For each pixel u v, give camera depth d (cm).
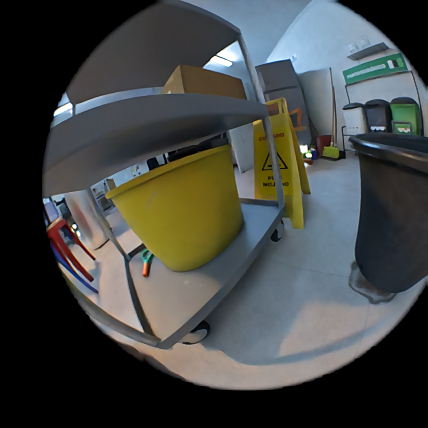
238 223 39.5
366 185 20.9
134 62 17.0
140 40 10.2
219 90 26.1
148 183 18.6
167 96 12.2
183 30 14.5
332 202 62.2
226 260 29.6
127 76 20.8
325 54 91.9
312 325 16.1
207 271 26.9
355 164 101.8
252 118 31.9
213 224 29.7
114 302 19.6
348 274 25.1
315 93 156.0
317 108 169.1
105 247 61.2
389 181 12.6
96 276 29.3
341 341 8.1
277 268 37.7
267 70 142.6
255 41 144.5
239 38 23.6
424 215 5.6
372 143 13.7
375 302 12.1
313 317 18.2
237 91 31.5
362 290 17.9
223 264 28.5
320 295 23.5
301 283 29.6
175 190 22.1
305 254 39.4
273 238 45.8
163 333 10.0
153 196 19.6
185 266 26.5
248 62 27.7
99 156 9.8
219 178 30.9
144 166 529.4
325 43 77.7
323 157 151.8
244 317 23.3
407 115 33.3
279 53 172.3
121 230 89.5
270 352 12.0
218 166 30.5
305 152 170.7
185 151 28.4
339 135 149.1
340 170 99.0
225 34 21.5
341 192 67.7
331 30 53.1
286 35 121.0
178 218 23.2
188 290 21.6
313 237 45.5
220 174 31.3
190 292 21.0
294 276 32.7
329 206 60.0
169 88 21.2
